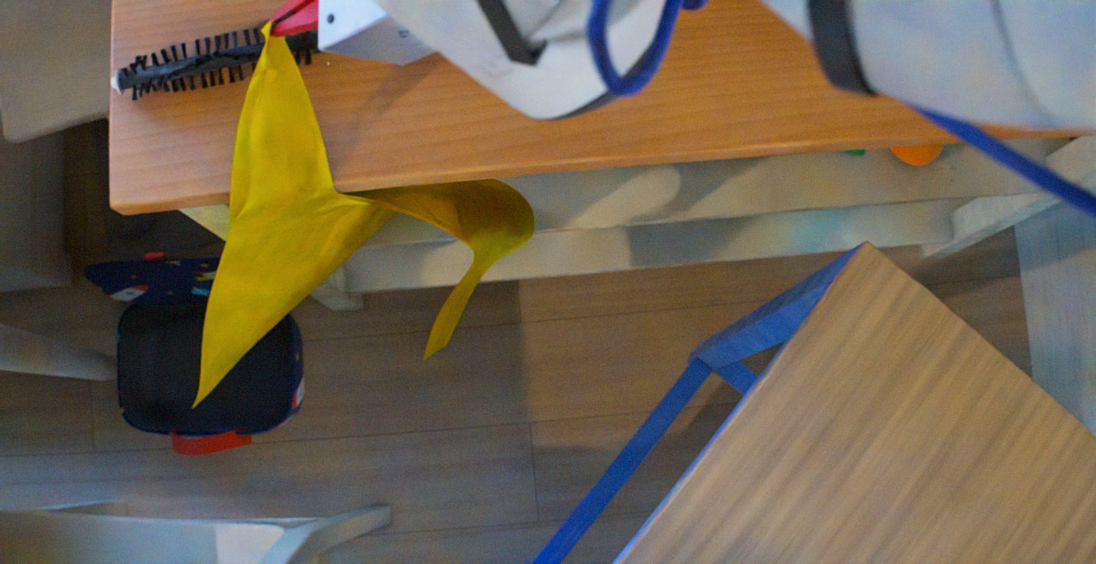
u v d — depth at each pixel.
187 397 1.695
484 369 1.706
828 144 0.834
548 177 1.235
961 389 0.788
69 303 1.720
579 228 1.232
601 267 1.565
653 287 1.722
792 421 0.786
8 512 1.233
